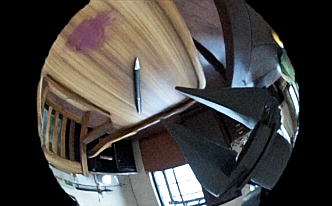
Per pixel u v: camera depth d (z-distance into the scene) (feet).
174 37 0.386
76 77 0.370
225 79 1.386
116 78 0.491
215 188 0.166
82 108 1.464
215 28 2.388
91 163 3.999
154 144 8.476
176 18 0.276
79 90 0.446
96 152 1.155
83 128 1.358
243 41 0.473
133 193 7.098
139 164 8.241
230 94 0.204
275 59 0.609
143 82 0.574
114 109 0.699
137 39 0.353
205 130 5.766
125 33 0.311
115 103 0.650
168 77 0.591
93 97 0.537
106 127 0.986
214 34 2.609
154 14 0.270
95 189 4.059
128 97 0.641
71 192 1.589
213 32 2.536
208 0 1.379
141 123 0.983
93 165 4.053
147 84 0.595
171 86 0.662
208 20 2.121
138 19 0.273
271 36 0.297
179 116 7.135
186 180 6.687
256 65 0.714
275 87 4.410
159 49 0.425
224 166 0.204
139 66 0.477
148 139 8.836
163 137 8.415
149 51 0.422
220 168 0.187
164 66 0.518
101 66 0.398
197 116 6.310
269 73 0.882
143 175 7.670
